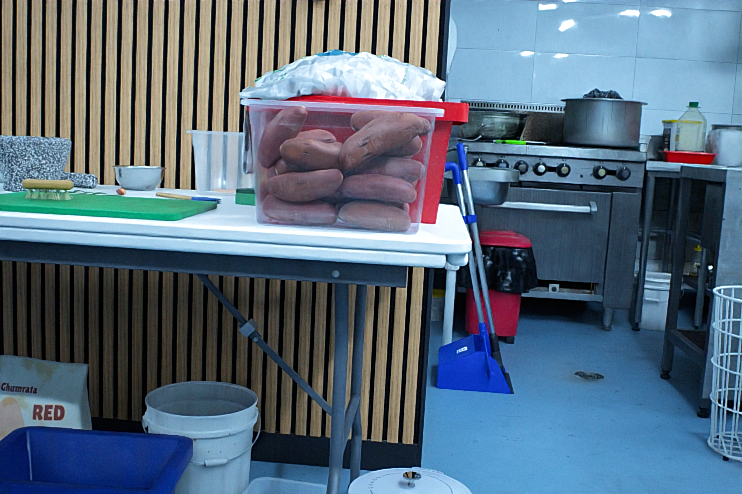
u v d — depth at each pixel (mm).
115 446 1714
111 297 2140
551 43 4681
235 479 1862
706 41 4606
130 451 1714
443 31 1990
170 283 2121
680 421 2665
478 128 4032
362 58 1482
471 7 4691
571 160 3880
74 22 2062
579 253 3935
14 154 1647
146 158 2094
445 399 2783
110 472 1715
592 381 3092
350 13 1991
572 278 3954
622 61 4660
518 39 4693
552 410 2721
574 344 3678
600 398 2880
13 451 1648
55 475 1716
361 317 1808
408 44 2001
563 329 3979
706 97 4648
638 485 2127
